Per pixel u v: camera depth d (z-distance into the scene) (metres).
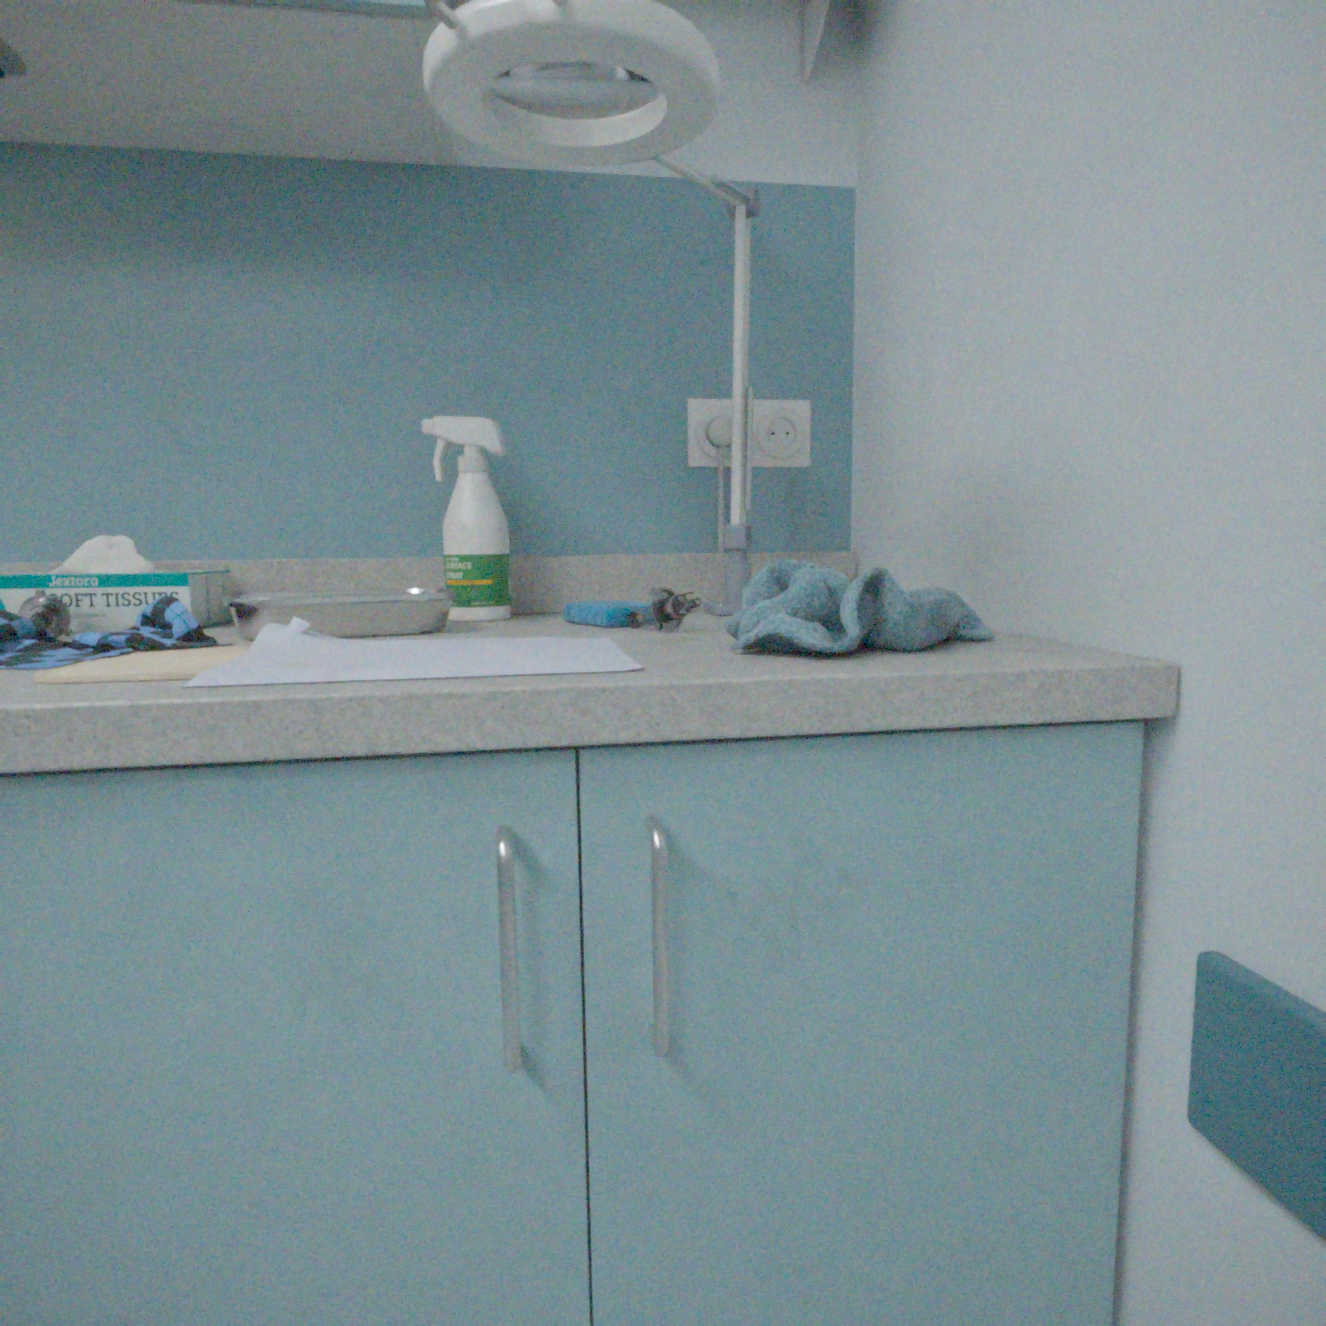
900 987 0.631
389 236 1.065
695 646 0.741
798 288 1.152
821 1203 0.641
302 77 0.861
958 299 0.905
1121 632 0.678
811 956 0.617
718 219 1.126
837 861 0.611
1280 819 0.542
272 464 1.074
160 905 0.541
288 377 1.065
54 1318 0.560
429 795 0.560
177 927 0.544
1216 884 0.593
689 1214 0.625
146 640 0.714
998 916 0.637
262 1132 0.568
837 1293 0.652
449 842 0.566
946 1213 0.659
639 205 1.108
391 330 1.078
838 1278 0.651
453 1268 0.600
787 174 1.134
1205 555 0.593
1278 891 0.545
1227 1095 0.566
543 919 0.582
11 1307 0.555
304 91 0.888
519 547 1.133
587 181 1.094
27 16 0.758
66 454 1.036
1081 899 0.647
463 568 0.996
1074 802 0.636
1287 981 0.541
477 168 1.072
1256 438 0.550
